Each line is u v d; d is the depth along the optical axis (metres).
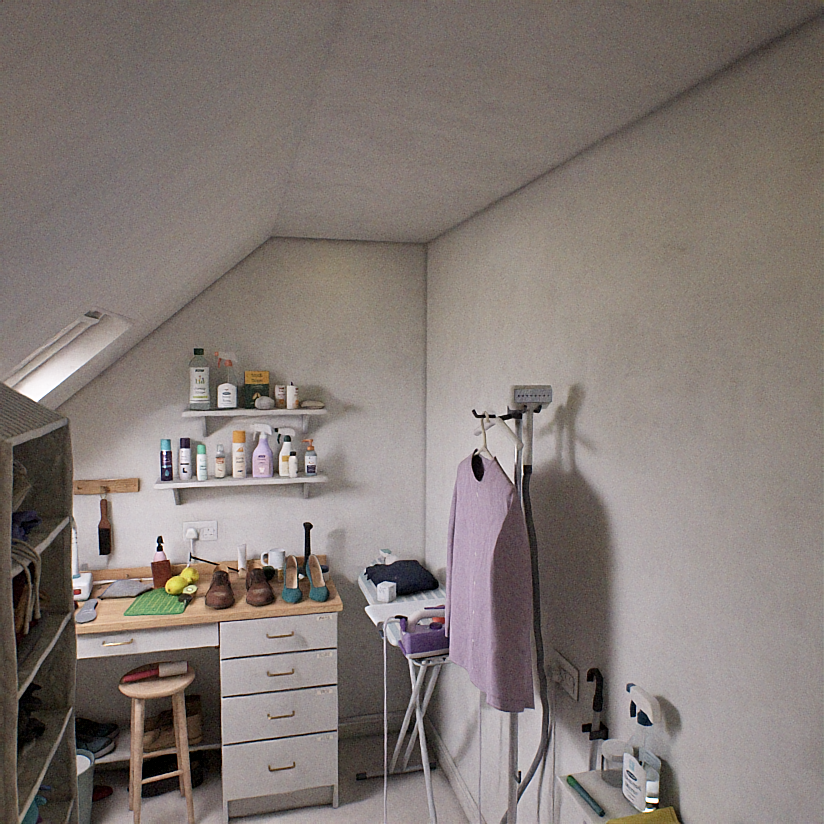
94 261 1.303
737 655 1.261
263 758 2.691
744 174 1.224
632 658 1.599
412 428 3.294
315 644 2.707
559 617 1.961
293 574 2.885
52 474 1.074
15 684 0.804
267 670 2.668
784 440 1.145
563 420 1.917
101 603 2.709
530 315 2.119
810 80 1.081
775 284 1.158
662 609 1.483
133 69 0.740
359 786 2.947
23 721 0.917
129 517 3.007
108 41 0.654
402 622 2.198
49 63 0.615
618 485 1.646
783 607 1.153
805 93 1.091
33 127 0.694
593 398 1.754
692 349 1.371
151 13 0.666
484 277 2.502
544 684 1.950
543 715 1.996
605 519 1.706
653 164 1.488
